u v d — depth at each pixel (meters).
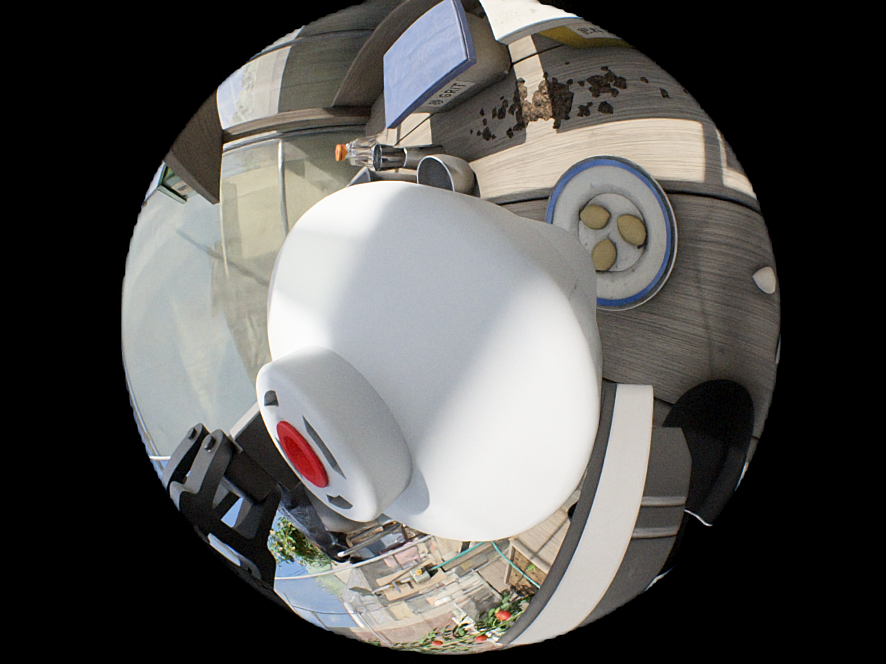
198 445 0.050
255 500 0.050
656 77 0.084
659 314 0.162
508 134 0.230
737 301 0.104
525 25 0.092
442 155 0.265
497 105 0.228
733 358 0.111
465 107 0.266
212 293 0.680
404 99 0.234
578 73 0.143
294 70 0.378
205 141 0.233
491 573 1.724
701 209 0.113
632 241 0.157
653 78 0.088
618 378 0.202
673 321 0.153
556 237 0.068
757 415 0.081
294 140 0.697
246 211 0.856
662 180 0.131
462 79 0.198
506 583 1.503
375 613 5.152
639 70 0.094
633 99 0.119
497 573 1.715
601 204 0.174
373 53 0.282
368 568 7.436
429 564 1.230
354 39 0.331
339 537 0.121
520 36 0.108
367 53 0.277
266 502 0.052
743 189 0.070
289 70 0.367
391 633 1.591
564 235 0.089
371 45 0.255
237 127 0.346
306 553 3.094
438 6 0.130
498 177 0.262
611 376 0.208
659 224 0.135
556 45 0.140
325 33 0.211
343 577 6.928
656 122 0.114
